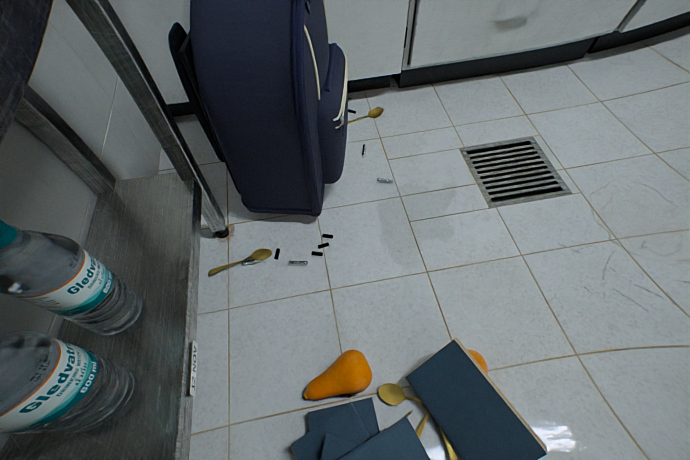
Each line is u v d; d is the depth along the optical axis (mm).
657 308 735
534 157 964
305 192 765
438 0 894
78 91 687
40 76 610
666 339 704
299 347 703
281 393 659
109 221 631
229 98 595
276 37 551
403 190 909
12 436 469
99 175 635
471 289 760
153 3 796
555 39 1047
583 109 1052
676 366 682
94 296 433
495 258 799
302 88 568
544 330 711
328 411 619
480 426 578
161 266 580
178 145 612
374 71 1014
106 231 620
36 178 547
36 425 374
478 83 1133
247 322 733
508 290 757
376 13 890
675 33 1197
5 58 297
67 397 373
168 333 521
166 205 647
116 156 765
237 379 674
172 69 909
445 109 1073
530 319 723
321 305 748
